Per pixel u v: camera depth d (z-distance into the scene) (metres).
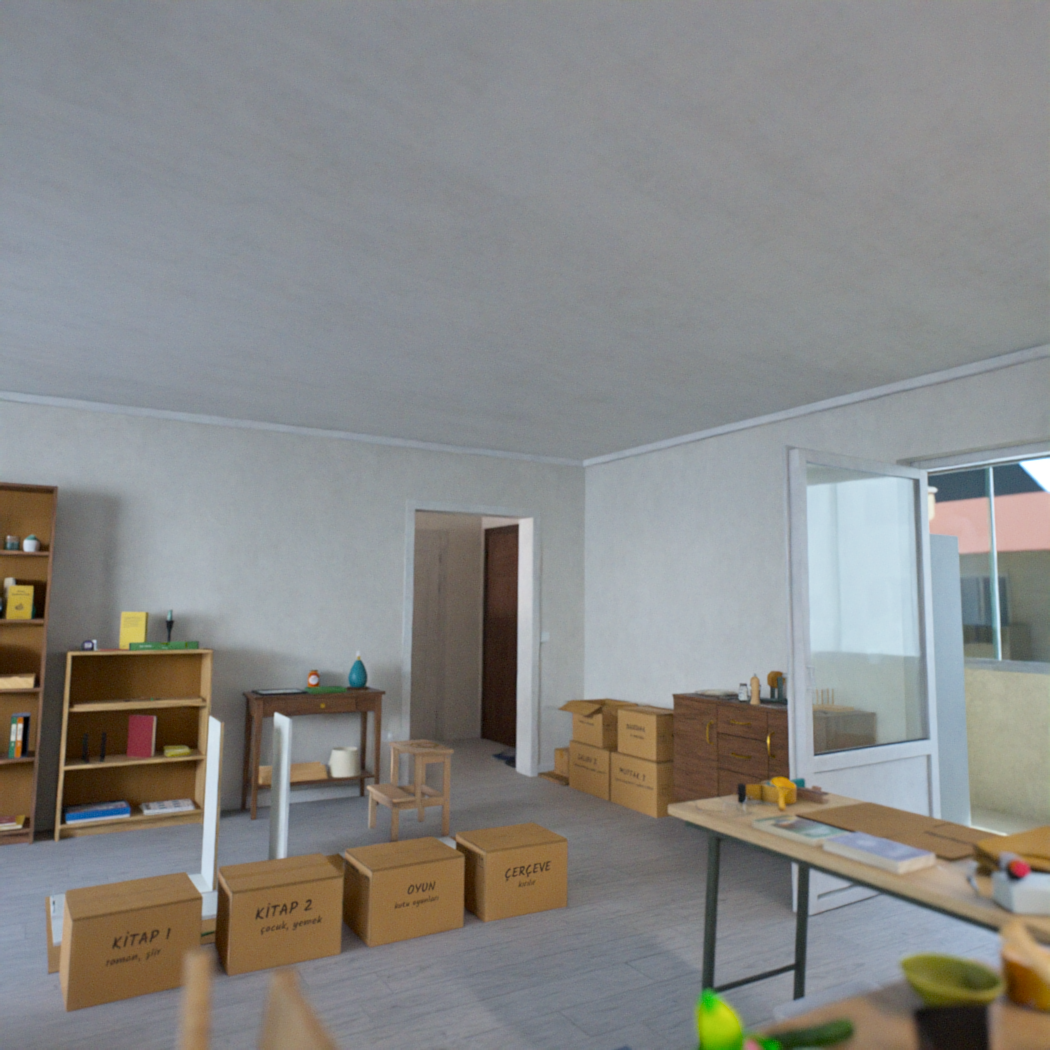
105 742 4.979
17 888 3.899
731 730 4.878
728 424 5.572
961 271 3.023
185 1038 1.006
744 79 1.938
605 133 2.165
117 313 3.572
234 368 4.394
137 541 5.264
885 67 1.890
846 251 2.864
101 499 5.179
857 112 2.062
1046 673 5.381
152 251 2.933
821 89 1.972
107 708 4.850
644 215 2.617
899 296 3.271
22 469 4.975
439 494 6.376
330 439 5.968
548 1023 2.698
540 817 5.304
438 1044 2.562
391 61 1.888
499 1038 2.602
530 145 2.226
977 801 5.715
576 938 3.388
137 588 5.241
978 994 1.211
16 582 4.896
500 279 3.146
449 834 4.889
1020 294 3.236
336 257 2.964
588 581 6.958
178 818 5.029
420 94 2.009
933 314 3.466
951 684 4.720
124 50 1.863
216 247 2.893
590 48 1.836
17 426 4.981
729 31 1.777
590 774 5.964
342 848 4.586
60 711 4.971
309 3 1.709
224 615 5.495
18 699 4.853
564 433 5.956
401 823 5.120
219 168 2.364
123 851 4.488
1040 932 1.580
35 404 5.038
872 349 3.943
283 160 2.317
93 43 1.841
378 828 5.001
